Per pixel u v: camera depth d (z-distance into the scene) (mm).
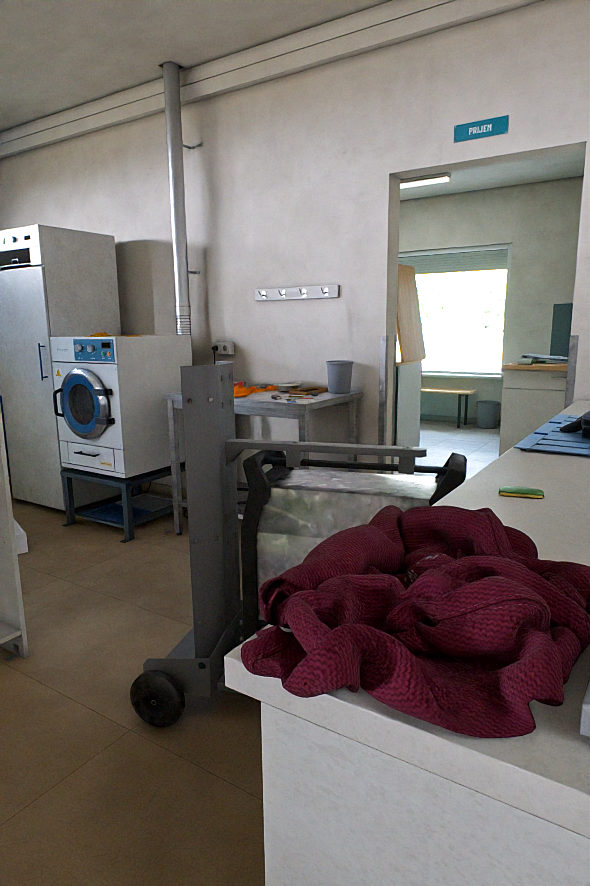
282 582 692
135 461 3504
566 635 589
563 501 1195
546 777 469
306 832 625
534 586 635
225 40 3272
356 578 673
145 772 1688
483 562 674
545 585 635
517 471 1442
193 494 1829
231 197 3693
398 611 624
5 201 4967
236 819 1523
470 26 2775
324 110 3251
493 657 578
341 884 611
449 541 821
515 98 2724
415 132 3000
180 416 3785
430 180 6266
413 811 544
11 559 2205
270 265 3622
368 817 575
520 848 490
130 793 1613
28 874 1377
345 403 3420
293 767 619
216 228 3800
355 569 726
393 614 624
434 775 524
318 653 532
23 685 2108
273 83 3394
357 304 3346
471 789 507
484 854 510
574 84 2587
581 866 464
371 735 555
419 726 530
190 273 3908
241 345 3854
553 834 472
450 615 593
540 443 1716
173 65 3551
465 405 7422
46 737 1838
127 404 3409
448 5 2757
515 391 4945
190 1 2877
